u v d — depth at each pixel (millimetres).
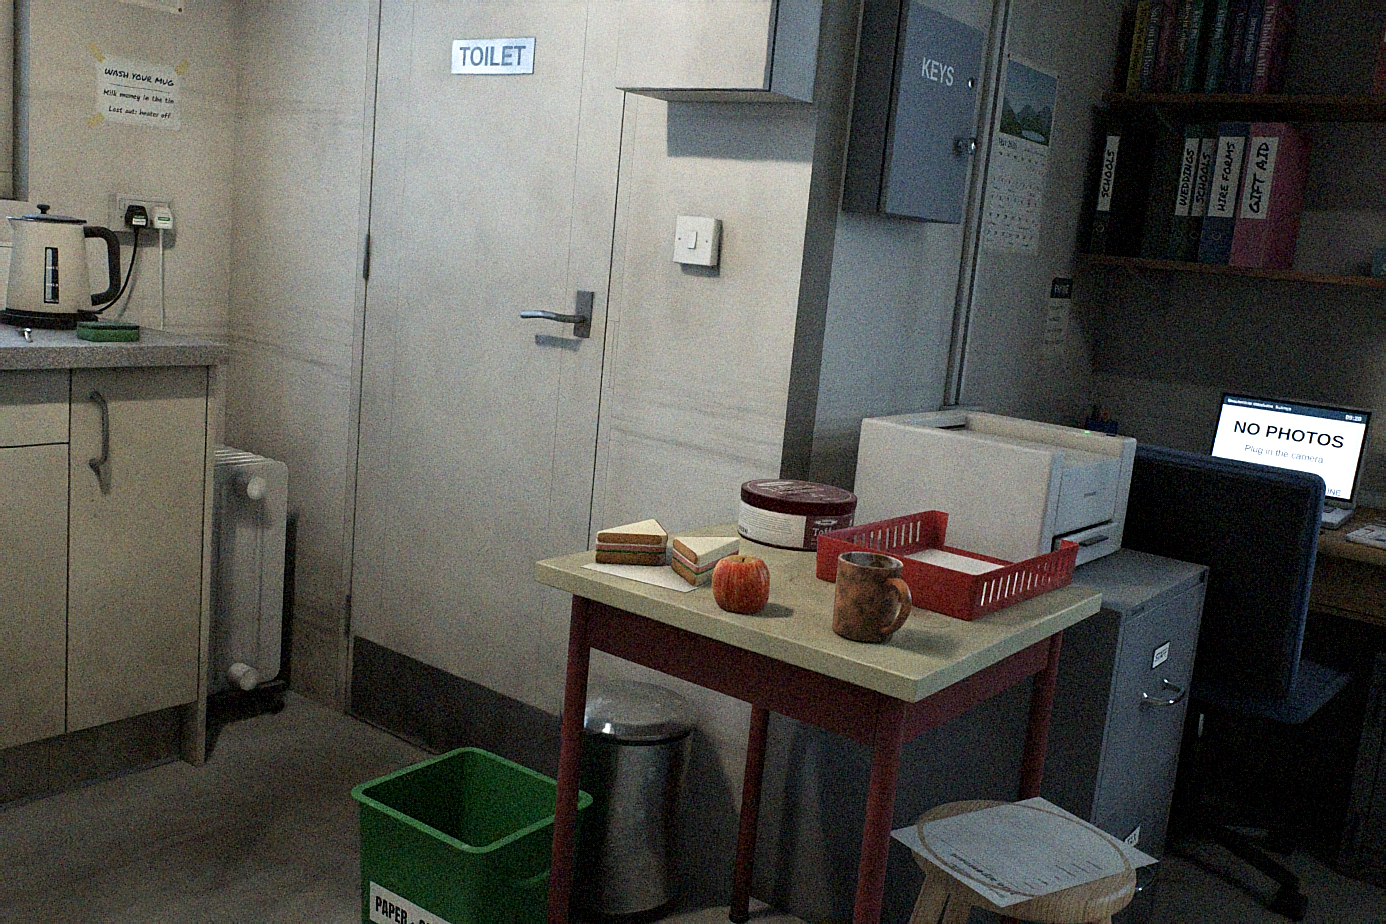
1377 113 2825
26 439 2309
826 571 1821
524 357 2622
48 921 2102
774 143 2216
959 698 1659
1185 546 2404
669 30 2148
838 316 2329
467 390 2732
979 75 2609
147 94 2973
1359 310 3031
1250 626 2350
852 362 2398
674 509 2411
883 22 2195
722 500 2341
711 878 2423
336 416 3005
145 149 2993
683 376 2375
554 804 2102
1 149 2802
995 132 2677
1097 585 2082
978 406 2782
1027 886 1590
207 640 2682
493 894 1906
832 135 2209
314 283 3018
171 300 3110
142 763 2683
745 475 2306
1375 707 2655
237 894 2238
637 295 2427
